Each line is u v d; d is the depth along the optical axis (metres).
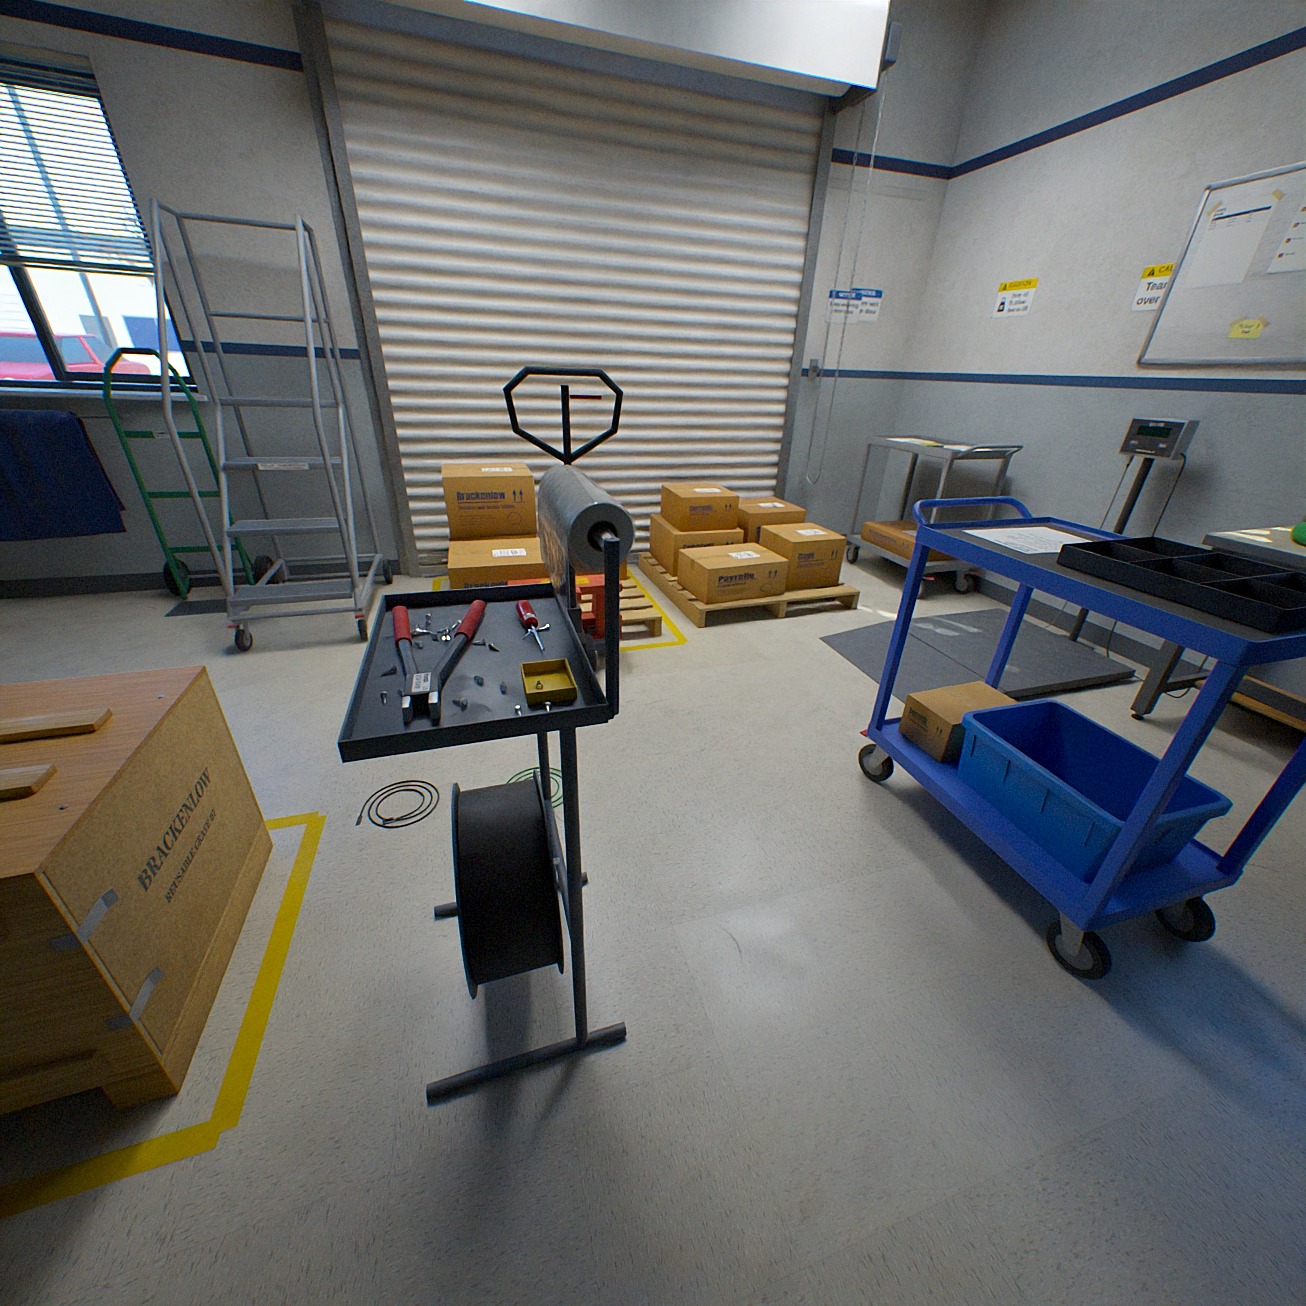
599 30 2.399
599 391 3.369
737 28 2.534
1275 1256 0.912
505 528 2.922
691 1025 1.178
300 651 2.586
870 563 4.090
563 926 1.372
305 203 2.667
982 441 3.460
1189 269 2.421
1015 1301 0.853
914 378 3.916
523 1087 1.069
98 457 2.783
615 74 2.772
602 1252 0.879
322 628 2.810
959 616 3.086
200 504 2.303
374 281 2.826
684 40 2.497
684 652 2.711
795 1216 0.923
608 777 1.871
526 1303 0.831
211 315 2.639
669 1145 0.999
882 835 1.680
